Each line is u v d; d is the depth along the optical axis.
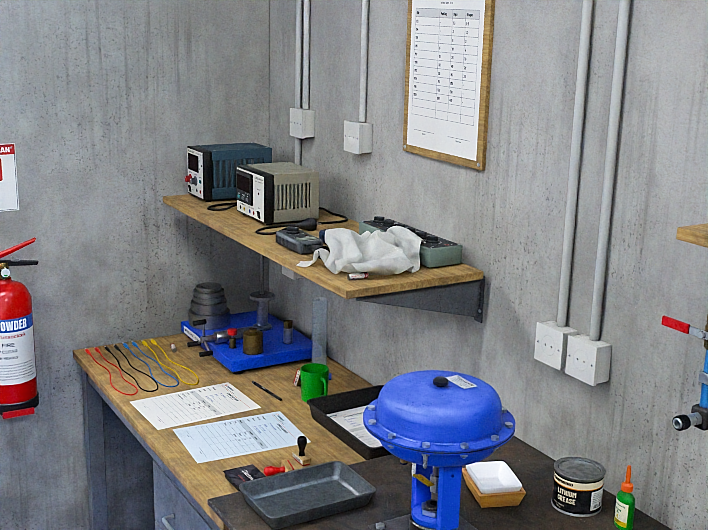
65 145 2.969
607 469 2.072
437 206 2.503
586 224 2.045
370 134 2.731
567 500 1.957
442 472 1.760
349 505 1.947
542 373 2.220
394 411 1.709
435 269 2.326
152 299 3.230
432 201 2.520
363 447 2.381
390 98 2.637
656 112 1.850
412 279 2.237
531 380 2.256
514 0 2.162
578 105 1.998
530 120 2.160
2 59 2.821
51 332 3.083
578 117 2.003
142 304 3.216
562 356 2.093
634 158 1.910
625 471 2.027
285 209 2.740
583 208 2.047
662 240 1.872
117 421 3.269
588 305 2.067
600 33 1.951
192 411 2.652
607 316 2.022
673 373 1.885
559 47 2.056
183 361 3.016
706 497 1.849
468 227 2.400
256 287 3.416
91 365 2.965
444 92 2.402
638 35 1.867
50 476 3.195
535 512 1.968
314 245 2.409
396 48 2.585
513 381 2.314
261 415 2.638
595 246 2.029
